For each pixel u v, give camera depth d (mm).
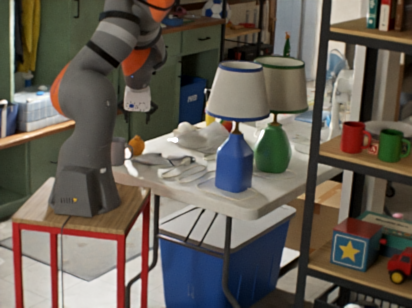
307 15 8221
